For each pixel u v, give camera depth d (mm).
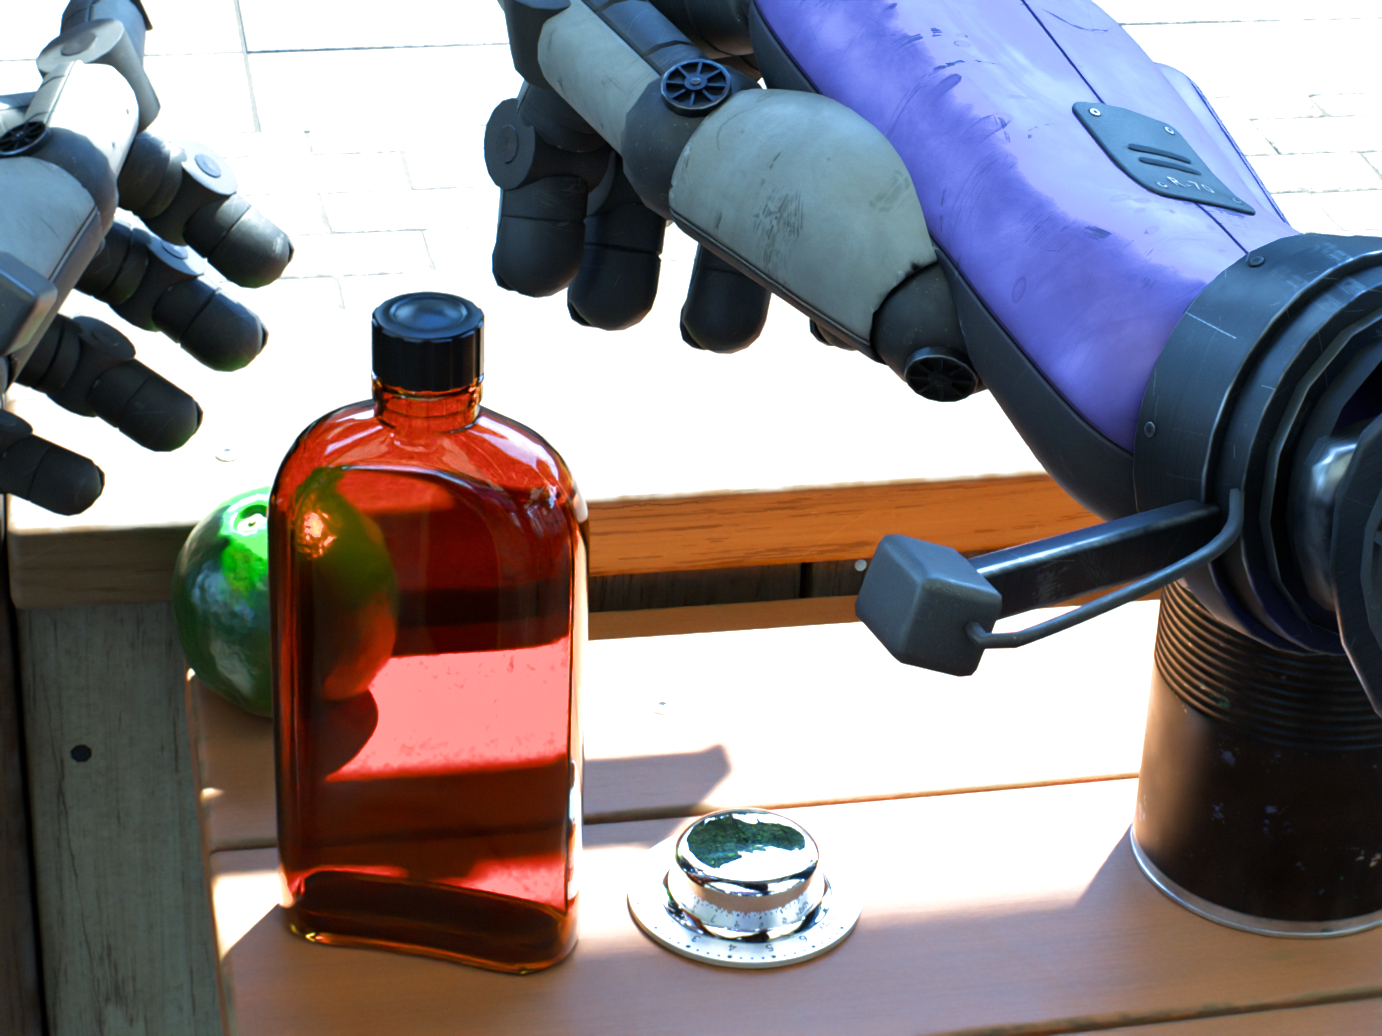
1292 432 703
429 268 3621
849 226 771
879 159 774
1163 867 1082
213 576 1102
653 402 1257
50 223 941
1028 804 1126
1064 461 741
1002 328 747
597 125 828
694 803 1113
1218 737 1047
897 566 625
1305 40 4391
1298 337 701
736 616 1221
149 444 1099
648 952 1038
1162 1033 1019
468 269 3627
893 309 769
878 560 633
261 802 1094
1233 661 1034
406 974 1019
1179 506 700
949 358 763
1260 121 4138
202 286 1101
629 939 1043
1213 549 665
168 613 1192
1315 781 1041
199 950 1258
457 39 4199
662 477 1207
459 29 4229
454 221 3725
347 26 4214
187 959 1258
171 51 4105
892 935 1055
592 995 1017
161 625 1193
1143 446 723
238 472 1188
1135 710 1182
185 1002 1266
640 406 1254
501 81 4090
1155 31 4382
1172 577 651
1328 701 1028
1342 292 707
